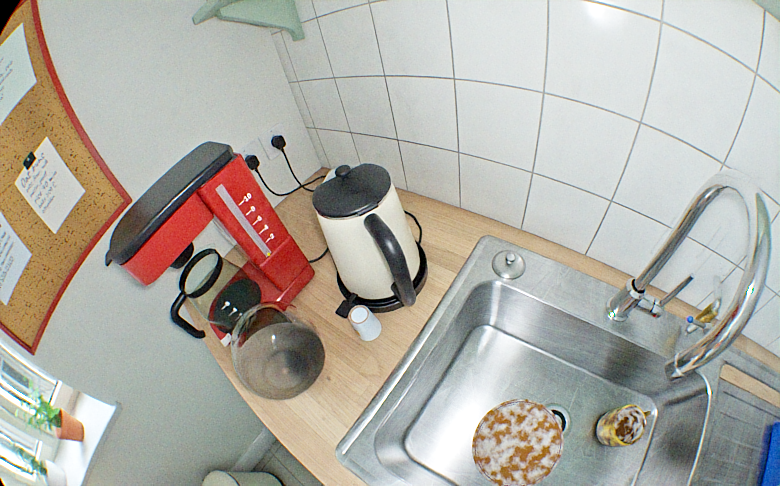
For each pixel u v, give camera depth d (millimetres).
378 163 675
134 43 241
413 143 558
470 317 557
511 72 329
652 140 261
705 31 102
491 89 370
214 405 755
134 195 394
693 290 344
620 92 250
